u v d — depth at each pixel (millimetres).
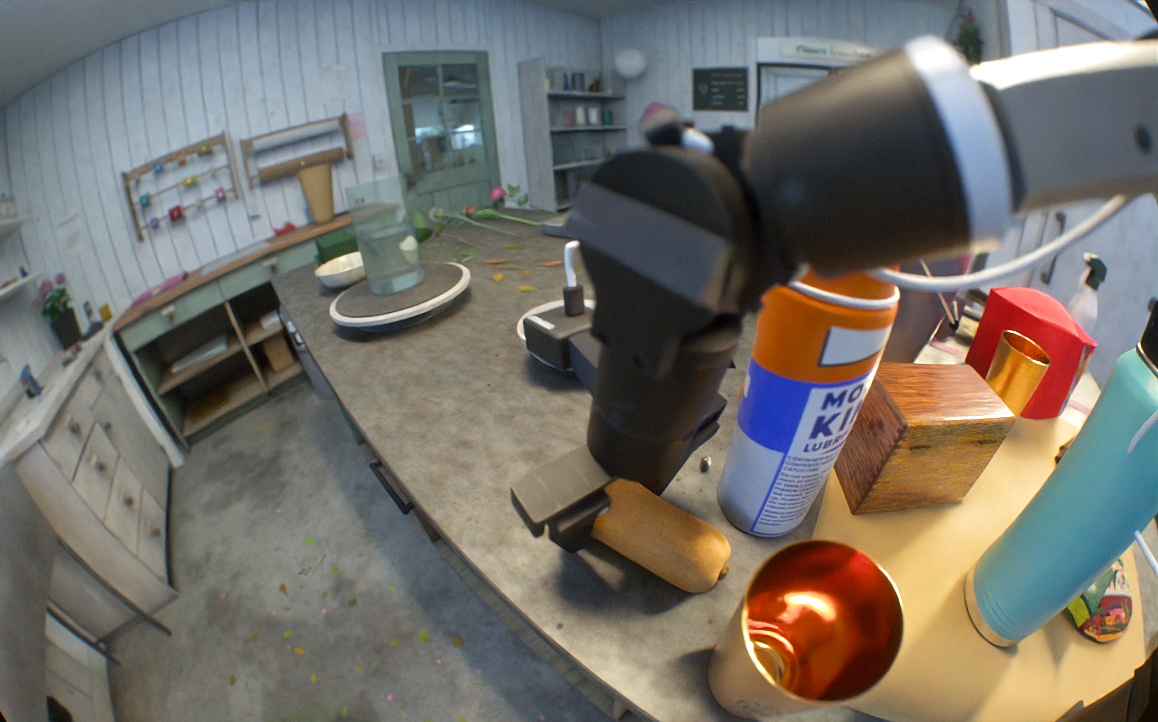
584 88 3284
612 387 162
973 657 120
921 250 67
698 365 137
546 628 220
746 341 512
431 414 423
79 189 862
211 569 980
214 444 1621
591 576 253
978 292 503
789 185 78
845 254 80
